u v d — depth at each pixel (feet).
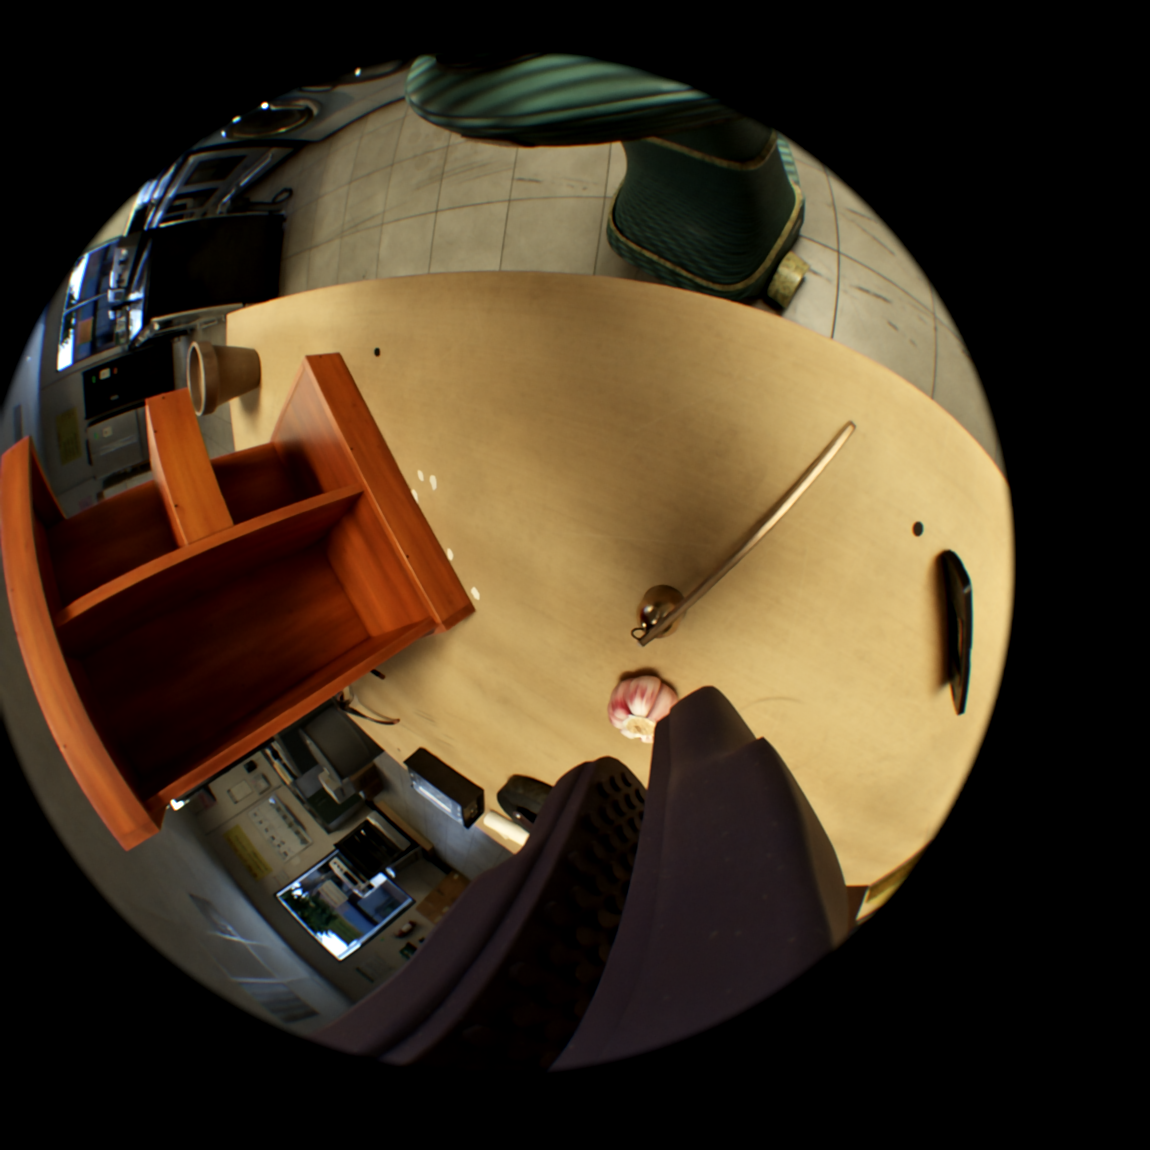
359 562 1.242
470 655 1.292
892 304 1.272
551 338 0.700
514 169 2.620
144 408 13.621
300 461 1.255
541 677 1.116
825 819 0.644
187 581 0.828
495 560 1.043
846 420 0.429
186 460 0.737
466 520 1.051
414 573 1.068
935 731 0.385
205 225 3.612
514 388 0.800
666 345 0.576
